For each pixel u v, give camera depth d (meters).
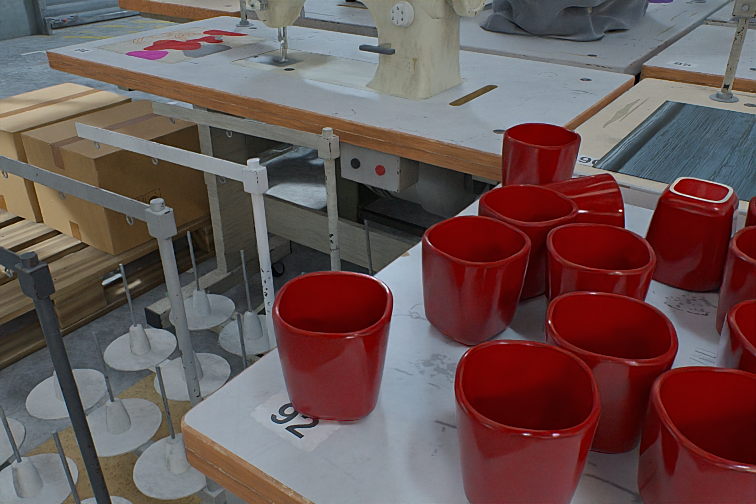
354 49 1.499
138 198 1.929
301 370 0.431
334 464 0.432
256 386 0.498
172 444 0.988
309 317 0.489
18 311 1.687
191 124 2.024
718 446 0.402
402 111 1.094
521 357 0.408
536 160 0.714
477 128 1.018
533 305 0.593
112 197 0.835
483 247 0.567
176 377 1.212
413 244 1.592
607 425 0.416
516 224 0.550
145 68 1.347
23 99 2.257
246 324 1.297
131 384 1.647
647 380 0.393
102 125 2.016
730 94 1.142
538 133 0.779
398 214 2.488
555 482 0.359
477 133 0.998
